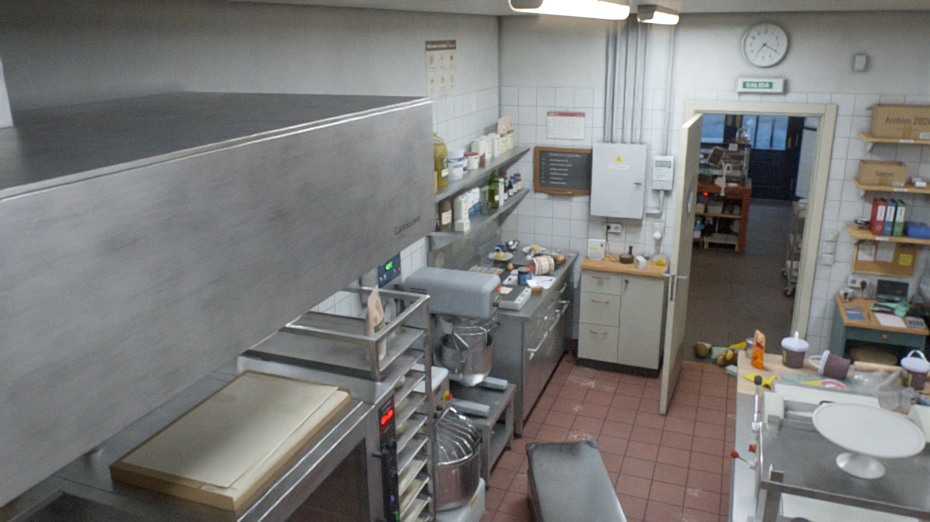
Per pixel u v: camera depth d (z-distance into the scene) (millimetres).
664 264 5372
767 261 8298
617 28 5146
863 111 4763
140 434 2158
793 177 11059
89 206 1027
